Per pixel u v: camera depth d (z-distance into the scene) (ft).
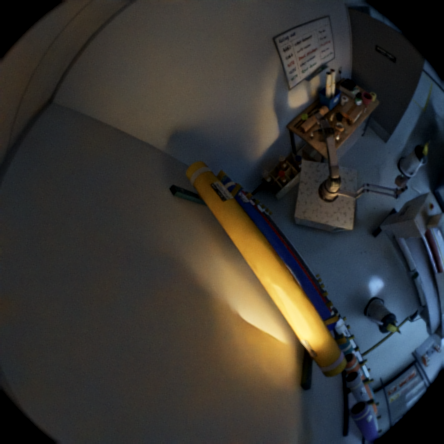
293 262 3.136
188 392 0.608
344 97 3.533
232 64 2.367
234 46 1.968
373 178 5.353
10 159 0.480
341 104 3.854
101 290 0.742
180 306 1.105
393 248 4.615
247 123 4.162
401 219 2.918
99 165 1.424
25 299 0.341
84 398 0.248
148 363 0.626
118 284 0.859
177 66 1.996
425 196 1.887
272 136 5.255
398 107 2.357
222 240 2.553
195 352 0.881
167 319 0.943
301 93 3.881
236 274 2.112
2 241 0.334
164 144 3.405
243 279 2.158
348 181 3.866
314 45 2.102
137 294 0.916
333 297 6.080
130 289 0.902
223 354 1.011
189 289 1.305
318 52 2.353
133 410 0.349
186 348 0.864
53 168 0.880
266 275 1.881
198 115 3.211
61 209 0.803
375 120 4.388
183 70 2.120
